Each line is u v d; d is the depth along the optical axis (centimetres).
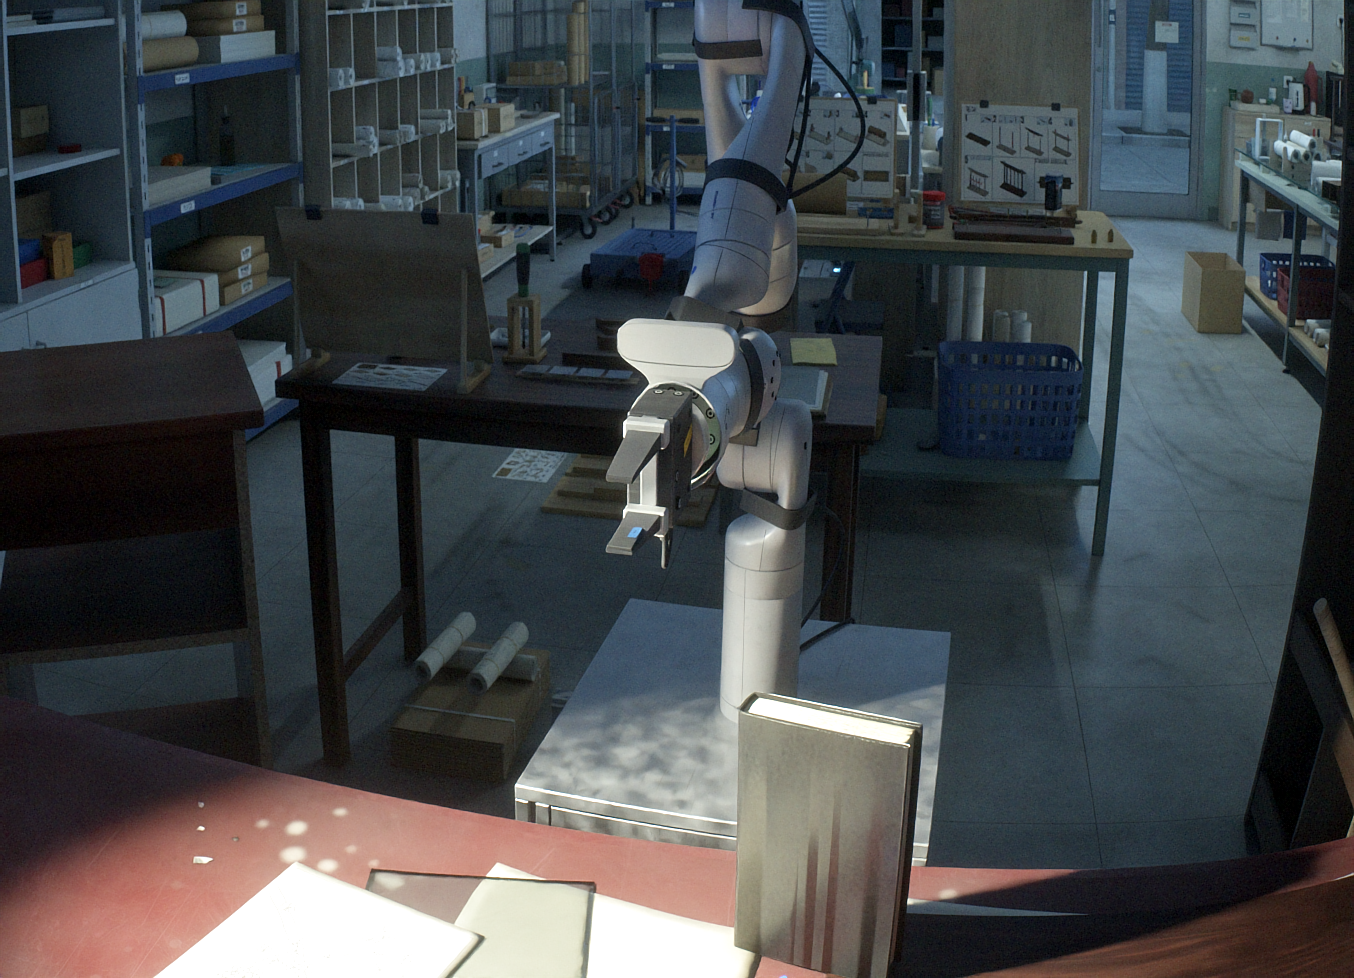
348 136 531.6
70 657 217.8
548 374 265.1
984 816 249.1
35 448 208.8
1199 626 315.4
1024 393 414.2
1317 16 850.8
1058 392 409.8
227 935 104.7
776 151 114.1
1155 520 388.6
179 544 264.2
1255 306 648.8
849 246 377.7
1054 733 276.6
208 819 122.3
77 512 215.1
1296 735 218.4
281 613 355.4
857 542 392.9
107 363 249.4
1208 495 403.1
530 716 296.4
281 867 115.3
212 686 314.3
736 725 140.2
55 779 126.8
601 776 131.5
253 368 484.6
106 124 392.6
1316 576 213.7
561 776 131.7
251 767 132.2
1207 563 352.5
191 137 514.6
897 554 382.4
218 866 114.7
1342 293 203.3
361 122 555.7
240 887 111.8
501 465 469.2
